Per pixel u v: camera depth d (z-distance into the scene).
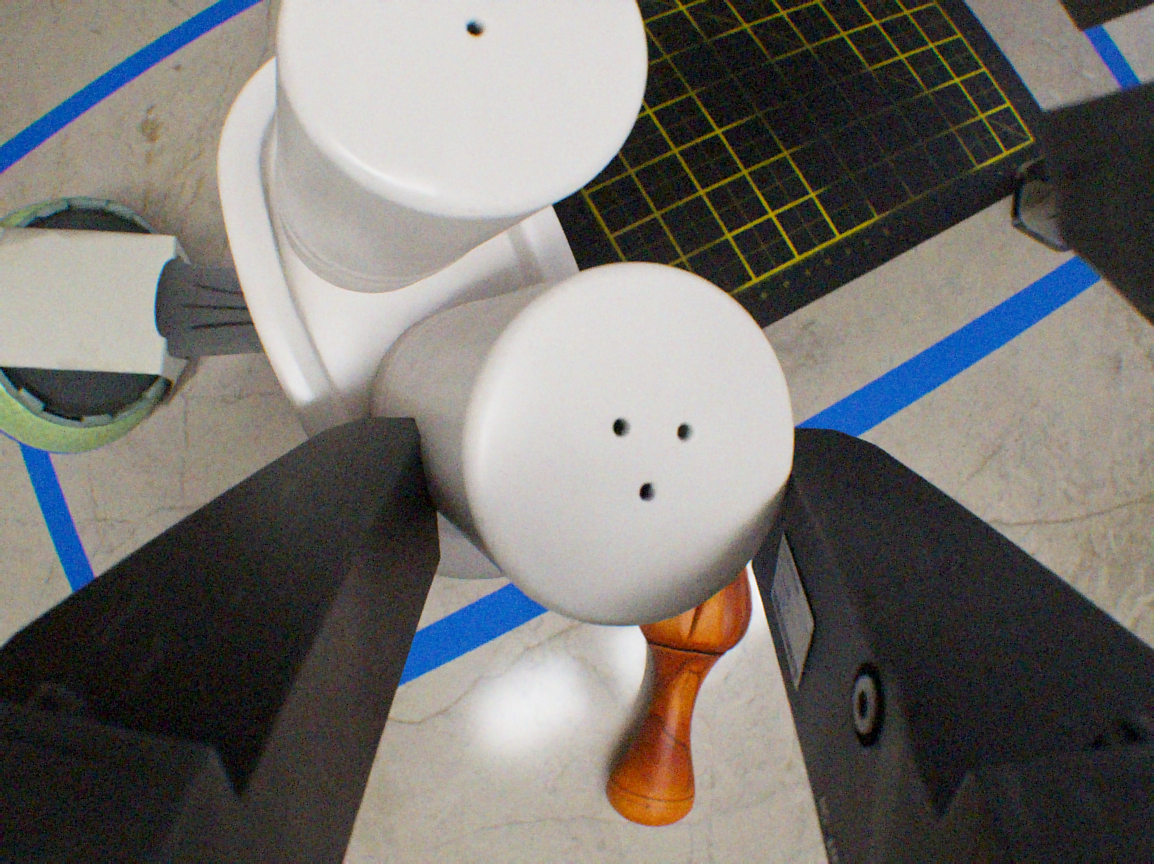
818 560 0.083
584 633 0.334
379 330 0.167
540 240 0.169
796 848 0.323
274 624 0.066
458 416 0.084
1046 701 0.055
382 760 0.326
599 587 0.087
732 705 0.331
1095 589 0.337
